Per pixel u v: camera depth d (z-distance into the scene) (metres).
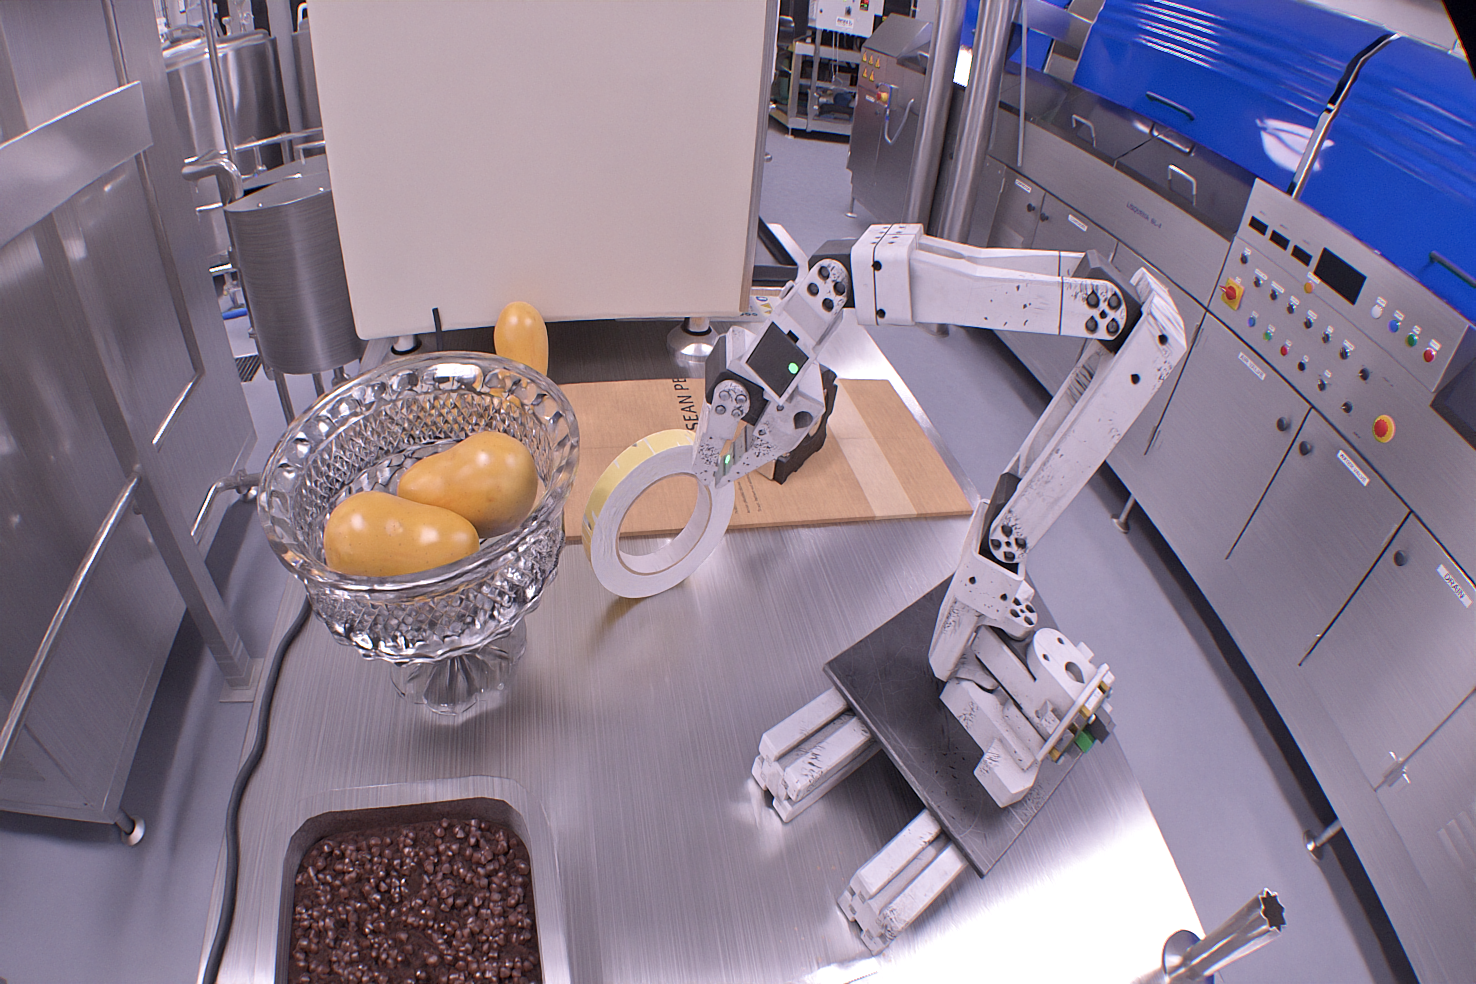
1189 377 1.479
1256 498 1.258
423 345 0.728
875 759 0.408
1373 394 0.845
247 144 2.294
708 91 0.548
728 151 0.587
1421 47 0.661
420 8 0.471
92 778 0.985
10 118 0.604
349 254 0.608
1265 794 1.174
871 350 0.786
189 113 2.471
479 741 0.419
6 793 0.954
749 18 0.504
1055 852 0.351
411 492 0.404
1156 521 1.699
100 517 1.079
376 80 0.505
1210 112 1.355
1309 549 1.079
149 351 1.256
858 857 0.363
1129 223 1.631
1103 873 0.336
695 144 0.581
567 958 0.270
